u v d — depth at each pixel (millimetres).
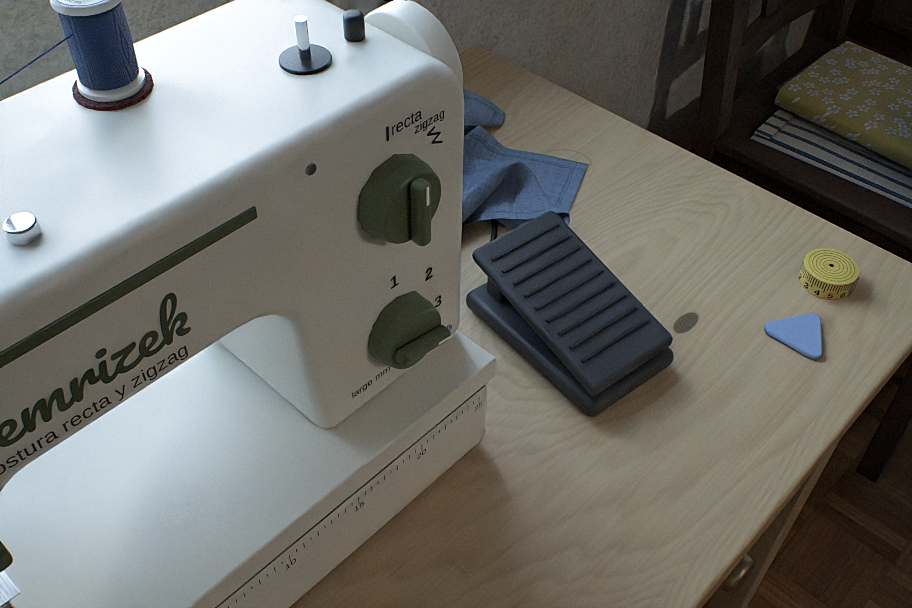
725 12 1229
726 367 675
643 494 600
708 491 602
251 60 423
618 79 1315
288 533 485
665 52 1380
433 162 457
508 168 788
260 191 378
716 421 641
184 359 398
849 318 710
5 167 367
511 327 675
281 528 480
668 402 652
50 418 357
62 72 683
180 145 378
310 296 439
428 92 425
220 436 520
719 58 1273
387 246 465
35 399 347
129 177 363
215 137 382
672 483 606
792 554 1394
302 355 468
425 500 595
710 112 1331
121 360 369
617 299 661
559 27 1136
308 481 500
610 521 586
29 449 357
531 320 644
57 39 667
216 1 750
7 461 352
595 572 561
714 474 611
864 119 1305
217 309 395
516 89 921
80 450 512
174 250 360
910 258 1244
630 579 558
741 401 653
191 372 552
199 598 454
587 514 589
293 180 389
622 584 556
